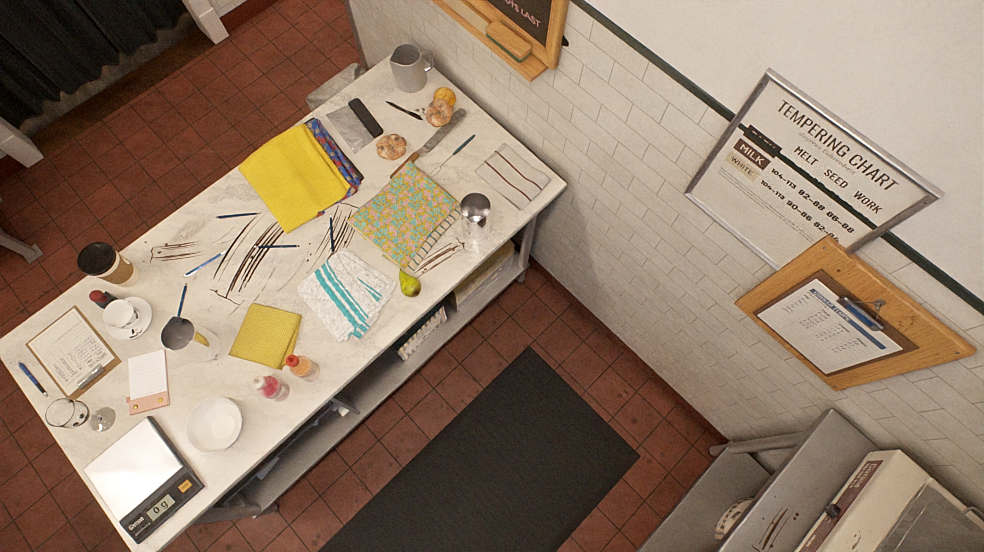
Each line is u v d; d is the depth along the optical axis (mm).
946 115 793
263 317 1572
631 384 2422
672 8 1022
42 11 2552
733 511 1981
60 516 2225
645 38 1120
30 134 2835
